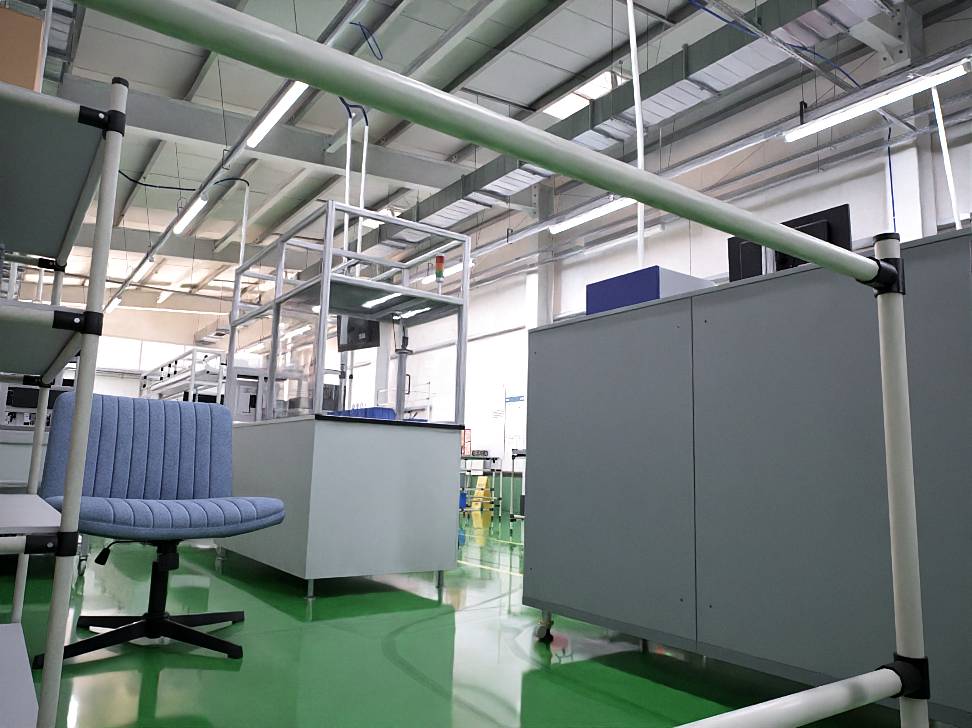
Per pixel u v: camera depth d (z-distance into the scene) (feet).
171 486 10.466
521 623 10.966
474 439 36.494
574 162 1.858
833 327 6.779
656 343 8.587
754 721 2.049
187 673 7.869
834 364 6.731
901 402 2.801
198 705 6.849
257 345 62.101
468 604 12.378
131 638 8.890
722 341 7.805
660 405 8.428
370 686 7.602
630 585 8.499
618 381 9.040
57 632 3.979
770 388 7.258
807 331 6.994
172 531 8.637
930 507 5.915
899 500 2.753
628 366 8.926
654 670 8.556
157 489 10.349
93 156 5.104
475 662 8.671
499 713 6.879
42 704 3.915
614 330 9.202
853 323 6.624
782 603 6.892
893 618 6.054
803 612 6.710
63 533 4.045
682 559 7.920
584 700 7.349
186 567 15.685
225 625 10.234
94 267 4.292
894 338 2.840
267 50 1.391
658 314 8.613
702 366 7.989
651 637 8.154
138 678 7.637
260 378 19.079
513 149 1.763
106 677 7.638
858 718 7.047
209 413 11.011
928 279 6.126
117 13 1.266
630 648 9.600
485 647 9.418
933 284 6.089
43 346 5.575
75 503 4.099
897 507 2.754
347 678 7.863
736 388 7.590
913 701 2.637
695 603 7.716
